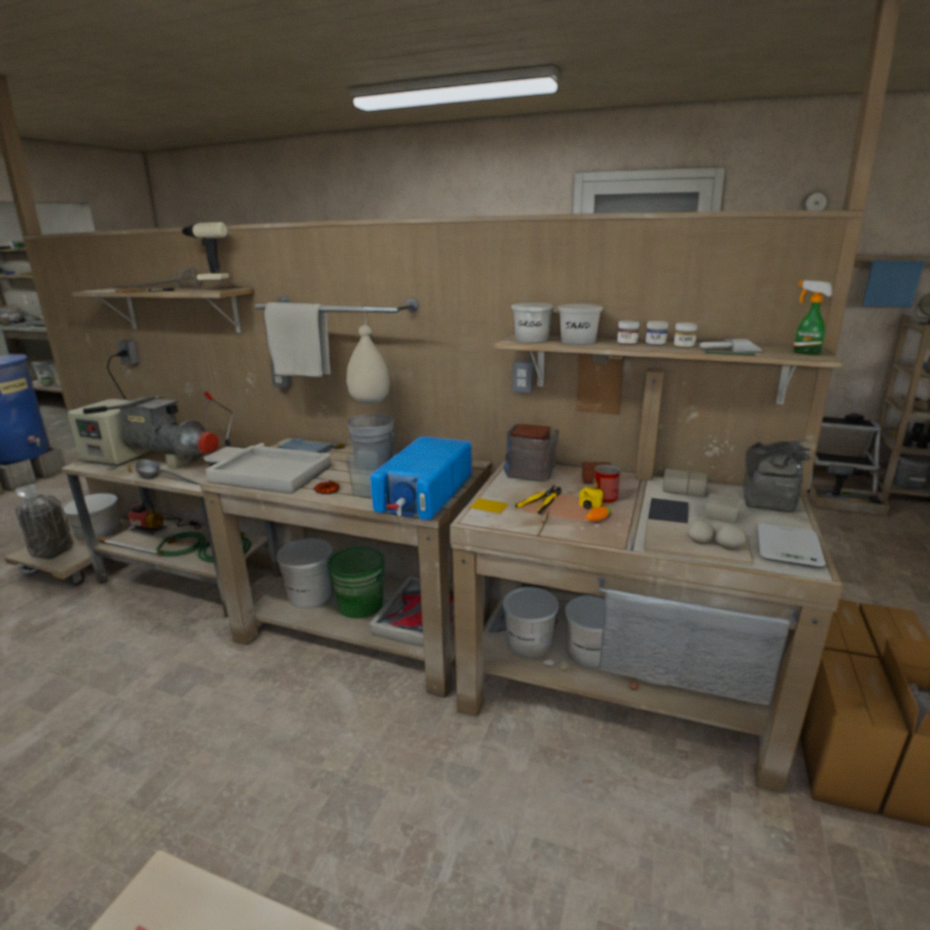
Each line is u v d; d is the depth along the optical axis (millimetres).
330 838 1748
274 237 2490
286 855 1699
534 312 2048
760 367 2018
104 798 1875
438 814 1820
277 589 2835
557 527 1895
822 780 1787
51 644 2611
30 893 1583
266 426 2873
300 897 1585
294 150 4904
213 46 2511
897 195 3621
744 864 1643
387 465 2073
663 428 2209
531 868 1654
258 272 2579
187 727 2159
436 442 2290
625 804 1838
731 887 1584
